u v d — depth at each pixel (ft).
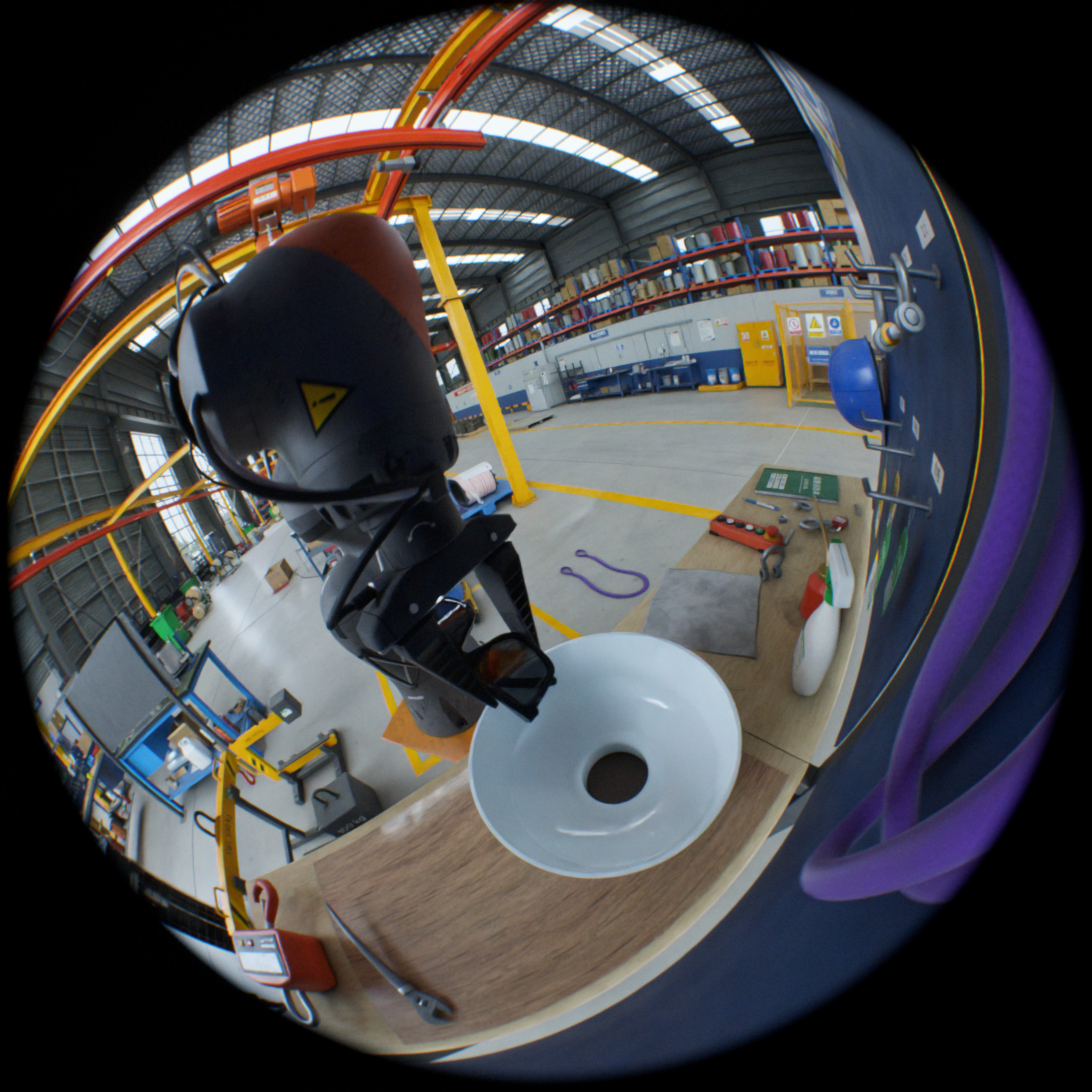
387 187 4.686
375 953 0.495
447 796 1.398
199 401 0.246
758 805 0.907
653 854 0.742
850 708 0.921
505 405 52.038
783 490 2.820
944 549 0.384
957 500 0.321
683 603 2.156
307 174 1.737
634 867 0.552
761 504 2.798
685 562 2.525
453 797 1.388
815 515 2.374
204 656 4.704
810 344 15.779
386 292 0.381
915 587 0.578
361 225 0.318
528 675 0.770
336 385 0.374
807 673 1.158
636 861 0.732
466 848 1.109
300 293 0.276
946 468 0.392
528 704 0.714
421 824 1.252
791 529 2.322
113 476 14.719
